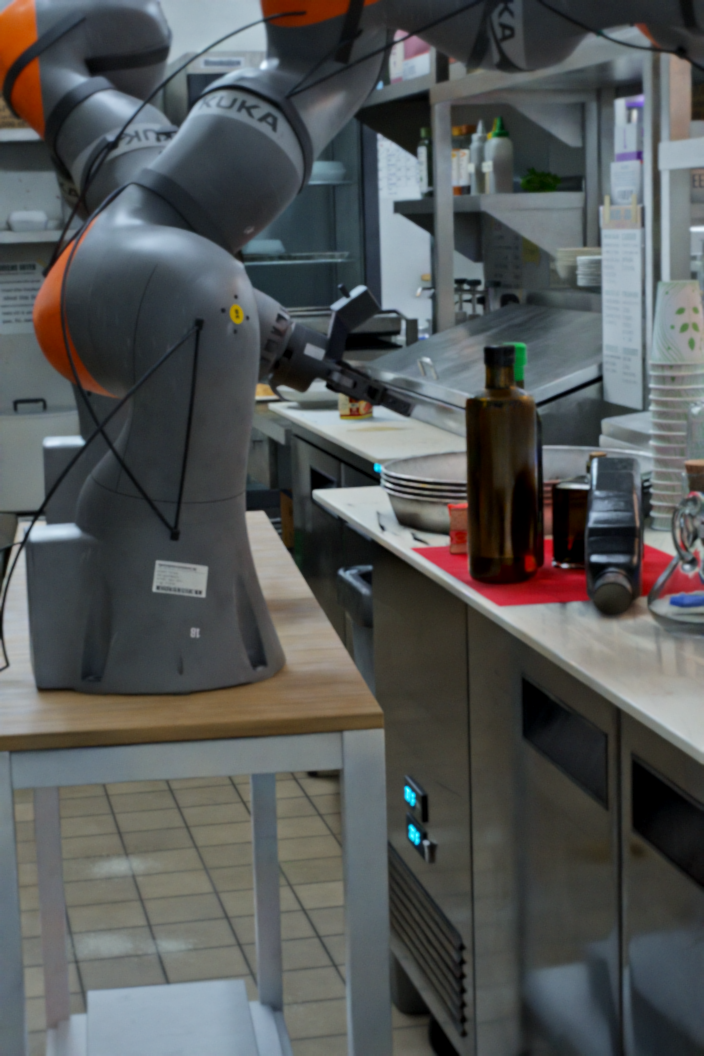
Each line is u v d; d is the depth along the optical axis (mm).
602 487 2224
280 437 4884
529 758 2401
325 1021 3473
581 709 2191
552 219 4905
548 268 5222
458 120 6010
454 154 5317
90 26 2400
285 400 5361
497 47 2058
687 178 3280
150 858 4396
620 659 1921
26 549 1951
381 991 1852
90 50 2408
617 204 3529
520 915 2483
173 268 1869
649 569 2391
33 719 1822
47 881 3098
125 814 4730
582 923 2235
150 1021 2867
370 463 3903
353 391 2308
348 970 1860
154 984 3666
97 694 1912
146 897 4142
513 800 2482
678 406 2642
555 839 2316
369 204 7307
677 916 1934
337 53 2088
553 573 2384
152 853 4431
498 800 2551
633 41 3391
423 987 3040
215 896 4135
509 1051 2573
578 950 2255
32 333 7871
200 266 1881
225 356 1883
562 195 4891
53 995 3127
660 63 3328
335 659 2033
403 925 3125
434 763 2881
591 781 2192
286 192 2015
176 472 1899
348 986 1867
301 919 3984
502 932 2571
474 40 2056
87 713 1839
